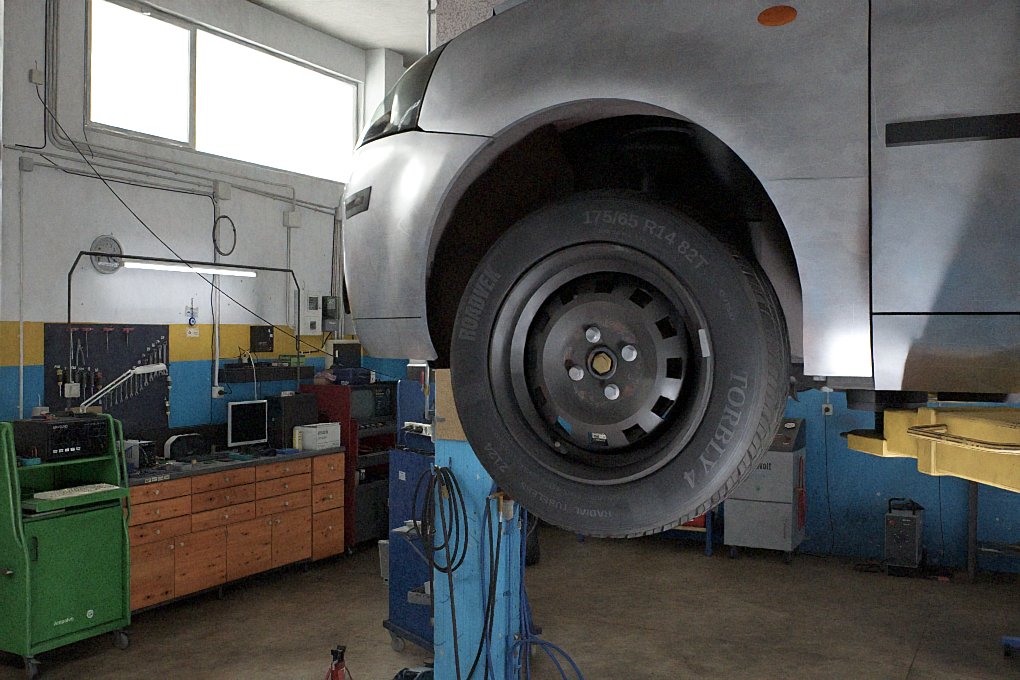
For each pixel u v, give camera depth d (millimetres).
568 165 1948
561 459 1659
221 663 5398
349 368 8331
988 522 7623
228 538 6683
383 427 8330
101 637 5832
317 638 5859
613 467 1628
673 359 1624
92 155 6422
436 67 1770
